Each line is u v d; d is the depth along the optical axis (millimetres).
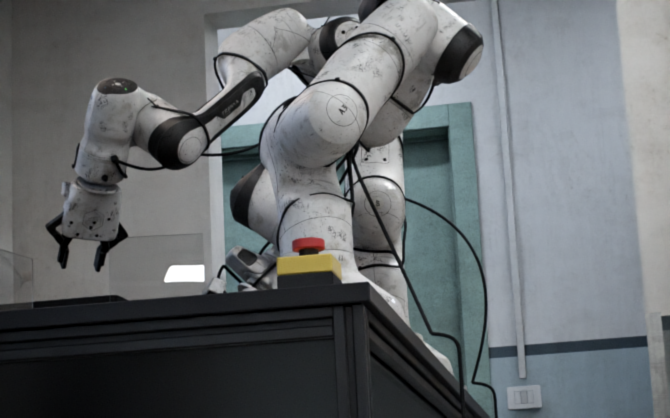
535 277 5988
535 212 6041
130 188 4860
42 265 4858
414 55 2590
